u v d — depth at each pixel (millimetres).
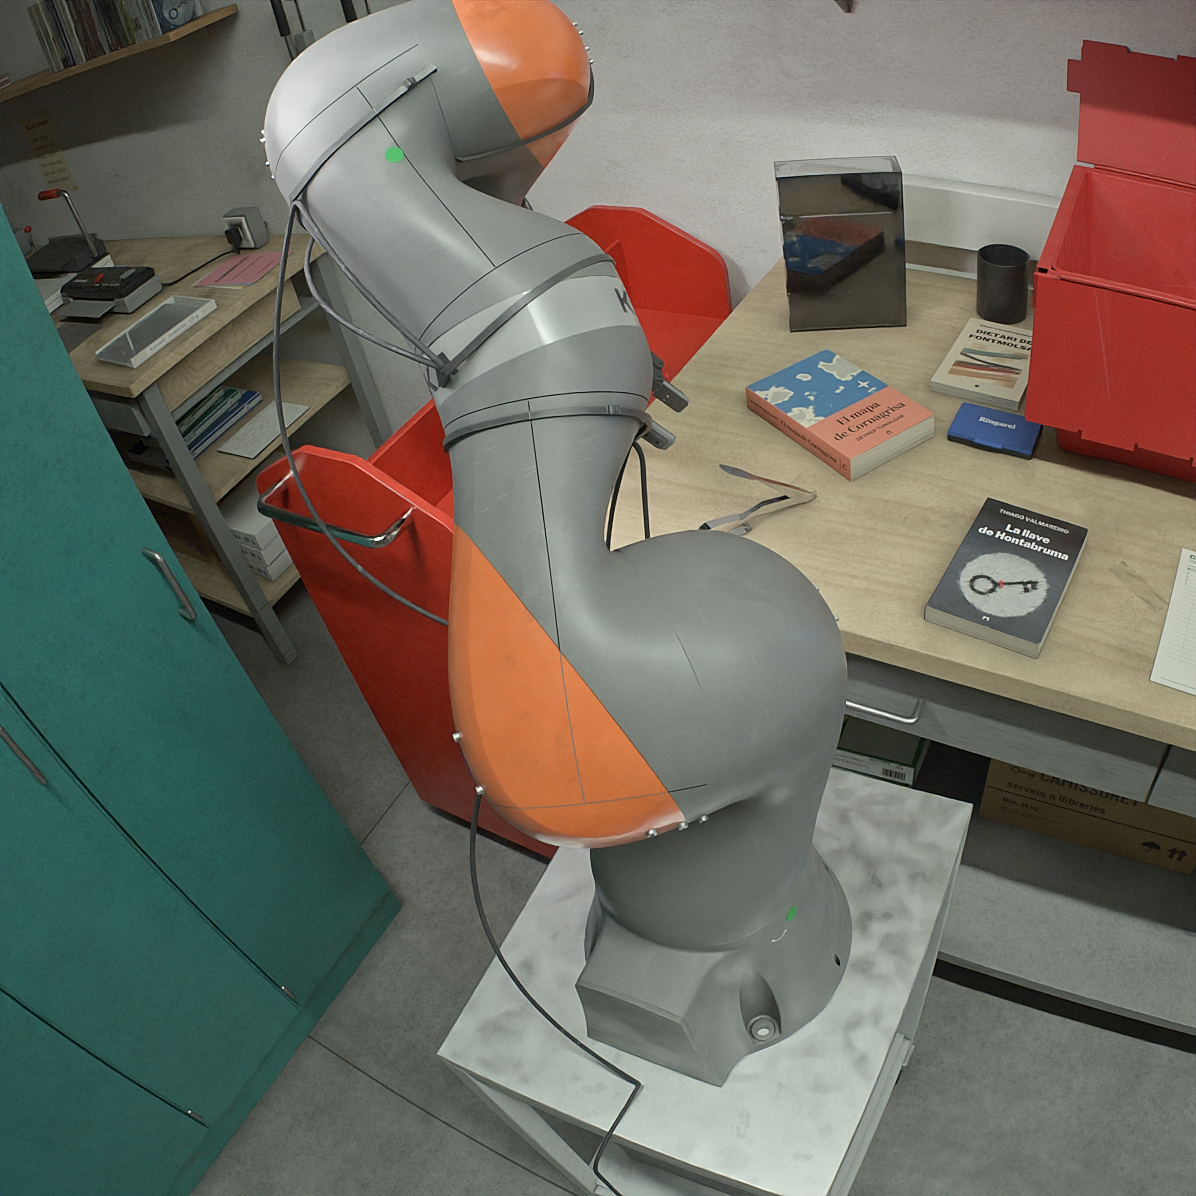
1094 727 924
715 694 526
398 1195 1437
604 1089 768
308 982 1636
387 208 539
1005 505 1050
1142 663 887
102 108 2227
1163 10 992
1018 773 1445
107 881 1199
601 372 545
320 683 2354
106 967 1216
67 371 987
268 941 1522
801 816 641
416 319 560
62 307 2277
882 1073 1275
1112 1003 1278
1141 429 982
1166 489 1053
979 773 1631
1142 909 1375
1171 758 891
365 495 1236
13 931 1061
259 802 1442
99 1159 1231
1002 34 1151
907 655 970
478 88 544
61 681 1081
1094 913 1394
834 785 950
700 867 662
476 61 536
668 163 1611
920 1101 1420
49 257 2358
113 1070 1247
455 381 554
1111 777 958
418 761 1791
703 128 1526
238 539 2360
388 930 1836
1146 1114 1290
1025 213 1297
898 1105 1424
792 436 1227
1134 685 871
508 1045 811
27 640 1025
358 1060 1639
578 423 539
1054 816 1470
